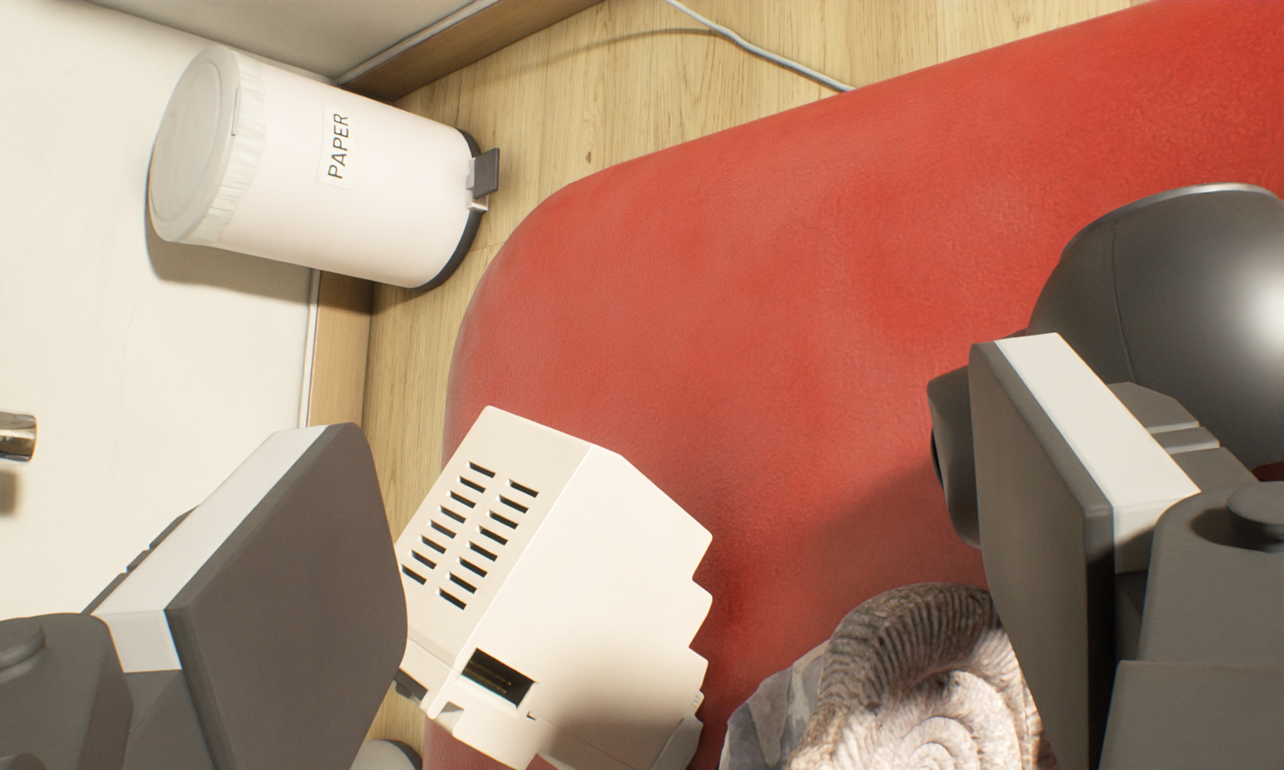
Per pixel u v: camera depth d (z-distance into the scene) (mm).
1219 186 169
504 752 330
